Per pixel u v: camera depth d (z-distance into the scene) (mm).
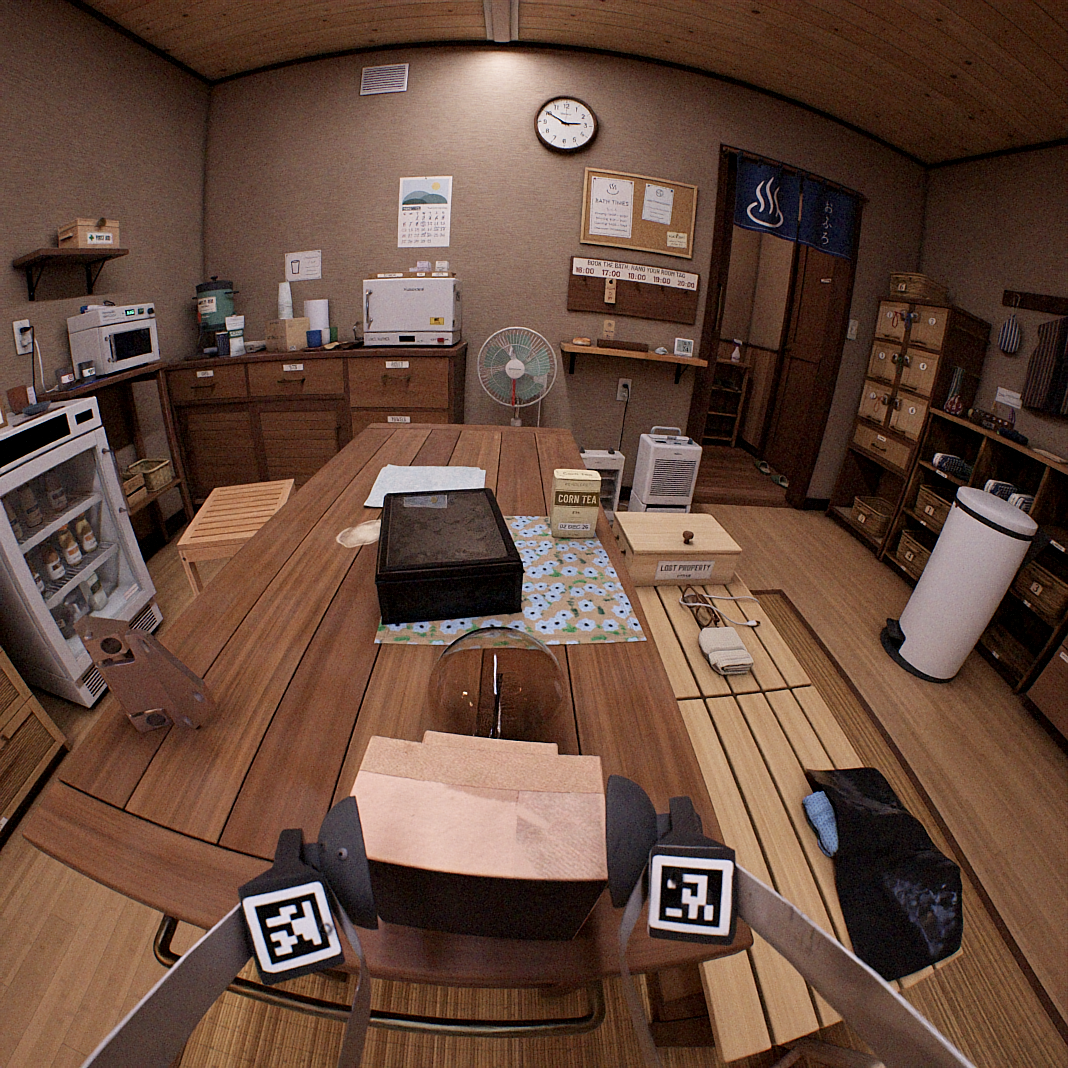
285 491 1295
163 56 935
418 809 152
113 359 1095
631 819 94
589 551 559
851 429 2254
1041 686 883
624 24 1174
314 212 1747
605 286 1963
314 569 482
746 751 596
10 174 577
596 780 170
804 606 1641
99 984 314
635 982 530
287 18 989
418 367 1735
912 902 308
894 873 354
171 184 1357
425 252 1888
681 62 1405
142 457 1541
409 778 165
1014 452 1319
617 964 160
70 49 552
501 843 141
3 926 300
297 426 1832
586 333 2098
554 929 161
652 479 2016
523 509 660
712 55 1283
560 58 1438
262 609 407
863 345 2095
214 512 1136
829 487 2522
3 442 584
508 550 431
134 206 1184
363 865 82
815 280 2573
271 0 849
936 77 820
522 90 1522
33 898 379
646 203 1788
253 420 1799
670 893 71
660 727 318
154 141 1139
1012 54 511
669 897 71
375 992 486
